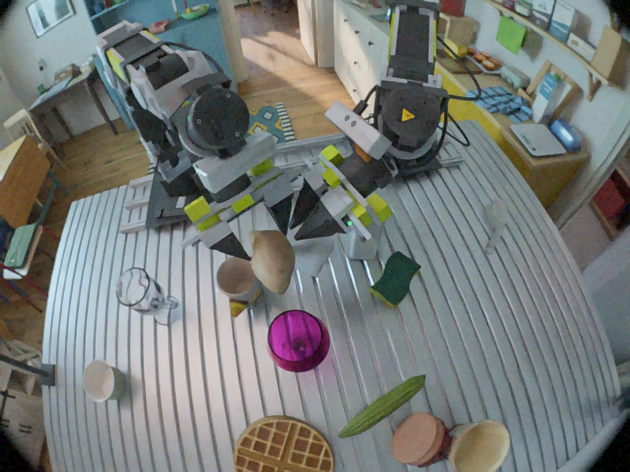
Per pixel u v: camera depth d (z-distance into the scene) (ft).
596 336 1.481
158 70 0.945
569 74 2.657
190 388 1.637
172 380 1.651
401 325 1.822
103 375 1.595
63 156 8.123
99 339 1.774
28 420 2.601
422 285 1.970
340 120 1.042
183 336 1.811
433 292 1.893
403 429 1.324
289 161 2.681
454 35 4.306
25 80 6.070
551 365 1.460
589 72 2.063
